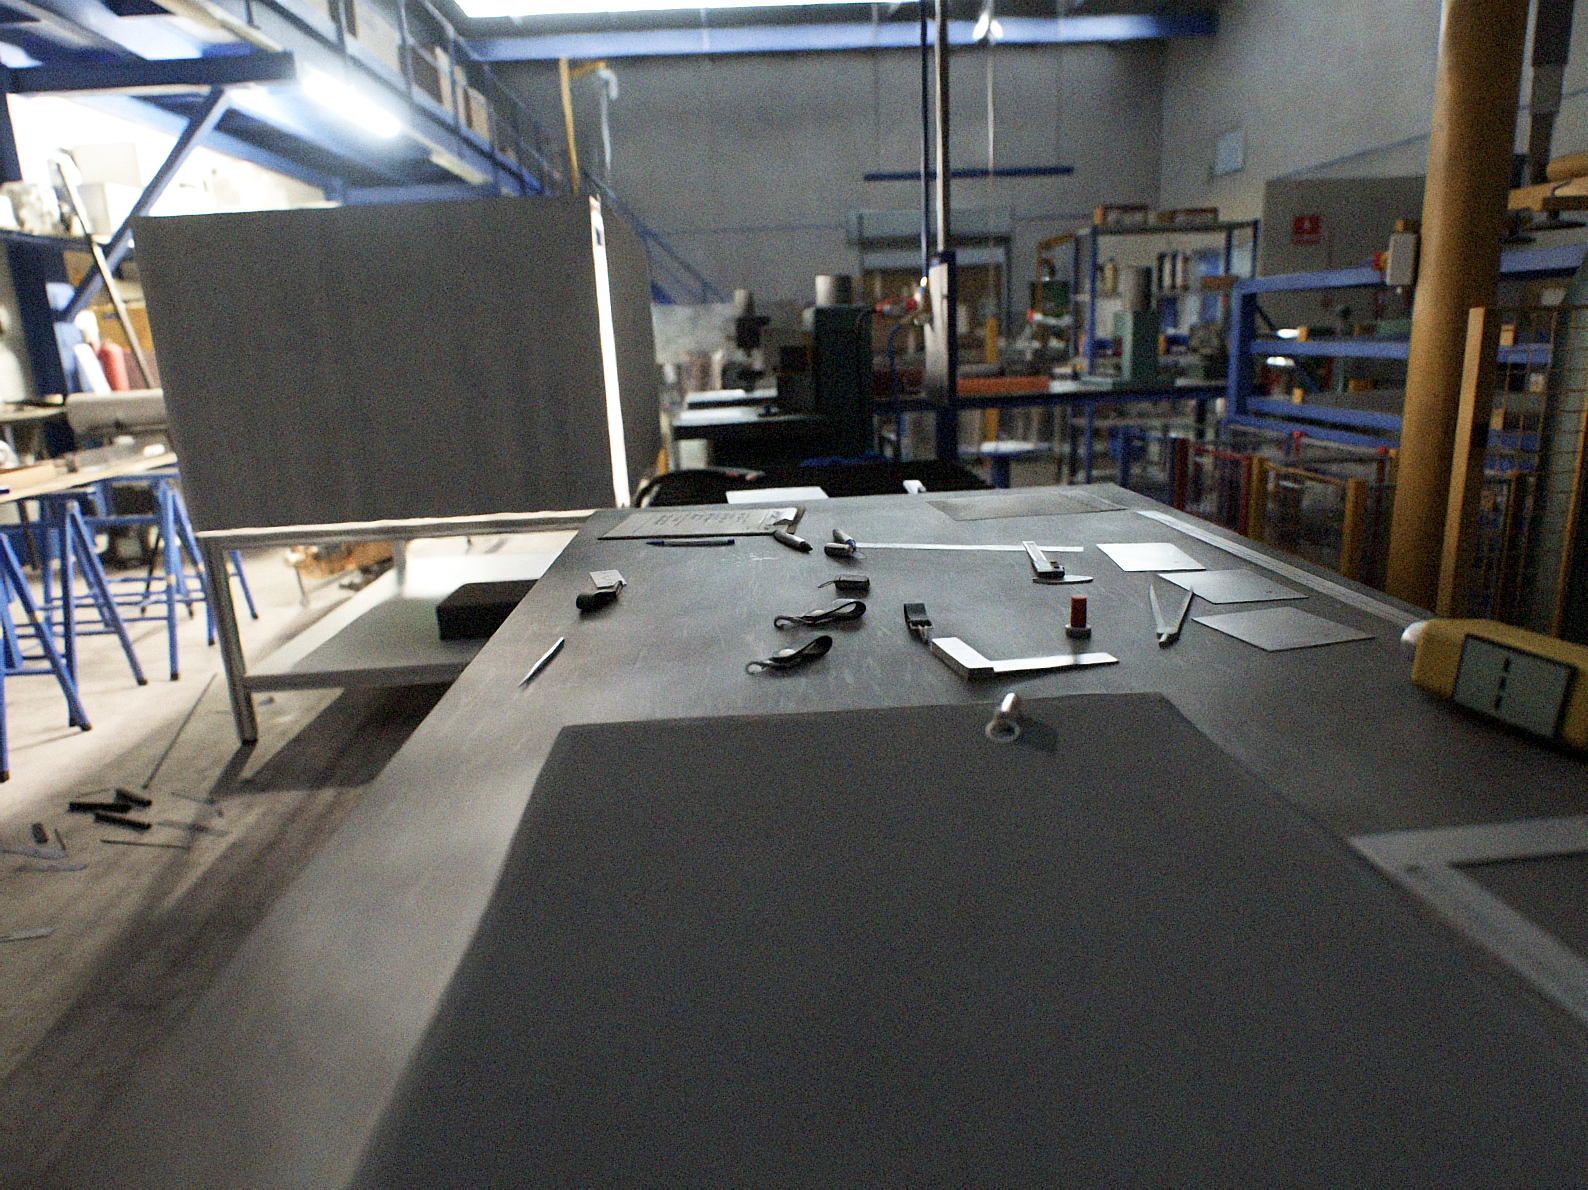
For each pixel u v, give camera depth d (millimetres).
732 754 764
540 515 3119
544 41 17513
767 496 2615
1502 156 2491
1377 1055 423
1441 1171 364
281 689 3221
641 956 518
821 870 593
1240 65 17224
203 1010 494
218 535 3079
